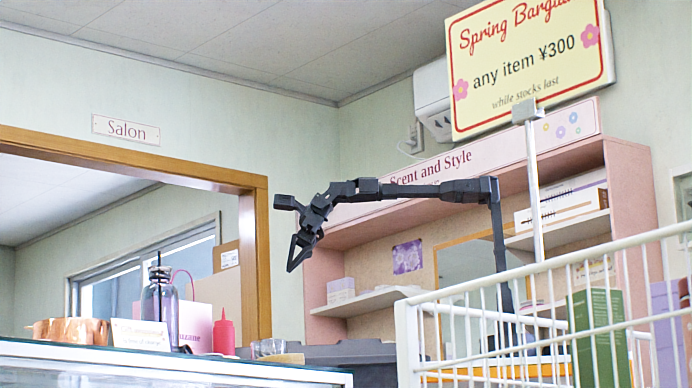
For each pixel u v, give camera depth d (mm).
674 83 4787
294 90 6009
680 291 1596
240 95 5835
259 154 5824
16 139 5106
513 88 1795
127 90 5481
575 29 1728
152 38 5411
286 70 5785
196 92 5693
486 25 1849
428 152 5679
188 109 5647
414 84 5474
